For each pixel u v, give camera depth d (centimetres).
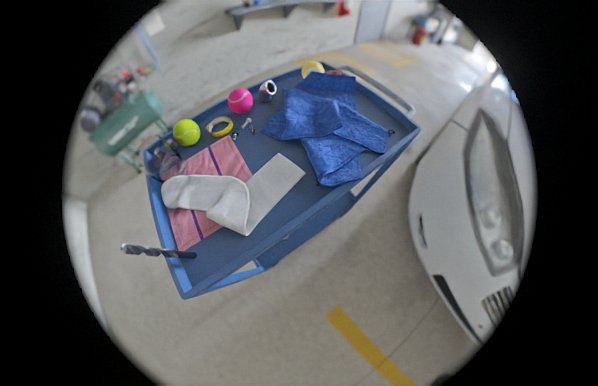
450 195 51.2
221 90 169.3
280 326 83.3
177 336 76.7
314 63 38.2
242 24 118.8
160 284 90.8
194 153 34.9
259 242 27.0
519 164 29.4
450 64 235.2
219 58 136.3
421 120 147.5
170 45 93.6
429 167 71.9
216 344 77.0
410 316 81.1
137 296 85.2
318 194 30.1
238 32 124.1
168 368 64.7
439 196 57.3
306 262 98.6
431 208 61.5
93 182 115.4
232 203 28.2
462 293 44.8
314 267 97.3
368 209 110.9
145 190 121.2
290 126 33.7
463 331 69.7
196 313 84.7
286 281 94.3
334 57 201.0
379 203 112.4
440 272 55.9
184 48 104.7
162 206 29.7
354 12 167.7
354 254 99.5
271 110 39.4
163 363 65.8
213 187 30.7
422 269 92.7
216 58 134.2
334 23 172.8
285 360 74.3
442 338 70.9
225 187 30.6
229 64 149.2
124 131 93.2
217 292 91.0
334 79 38.8
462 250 44.1
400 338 75.8
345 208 86.7
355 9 163.1
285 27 147.0
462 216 44.8
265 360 74.1
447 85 187.7
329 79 39.0
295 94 37.8
